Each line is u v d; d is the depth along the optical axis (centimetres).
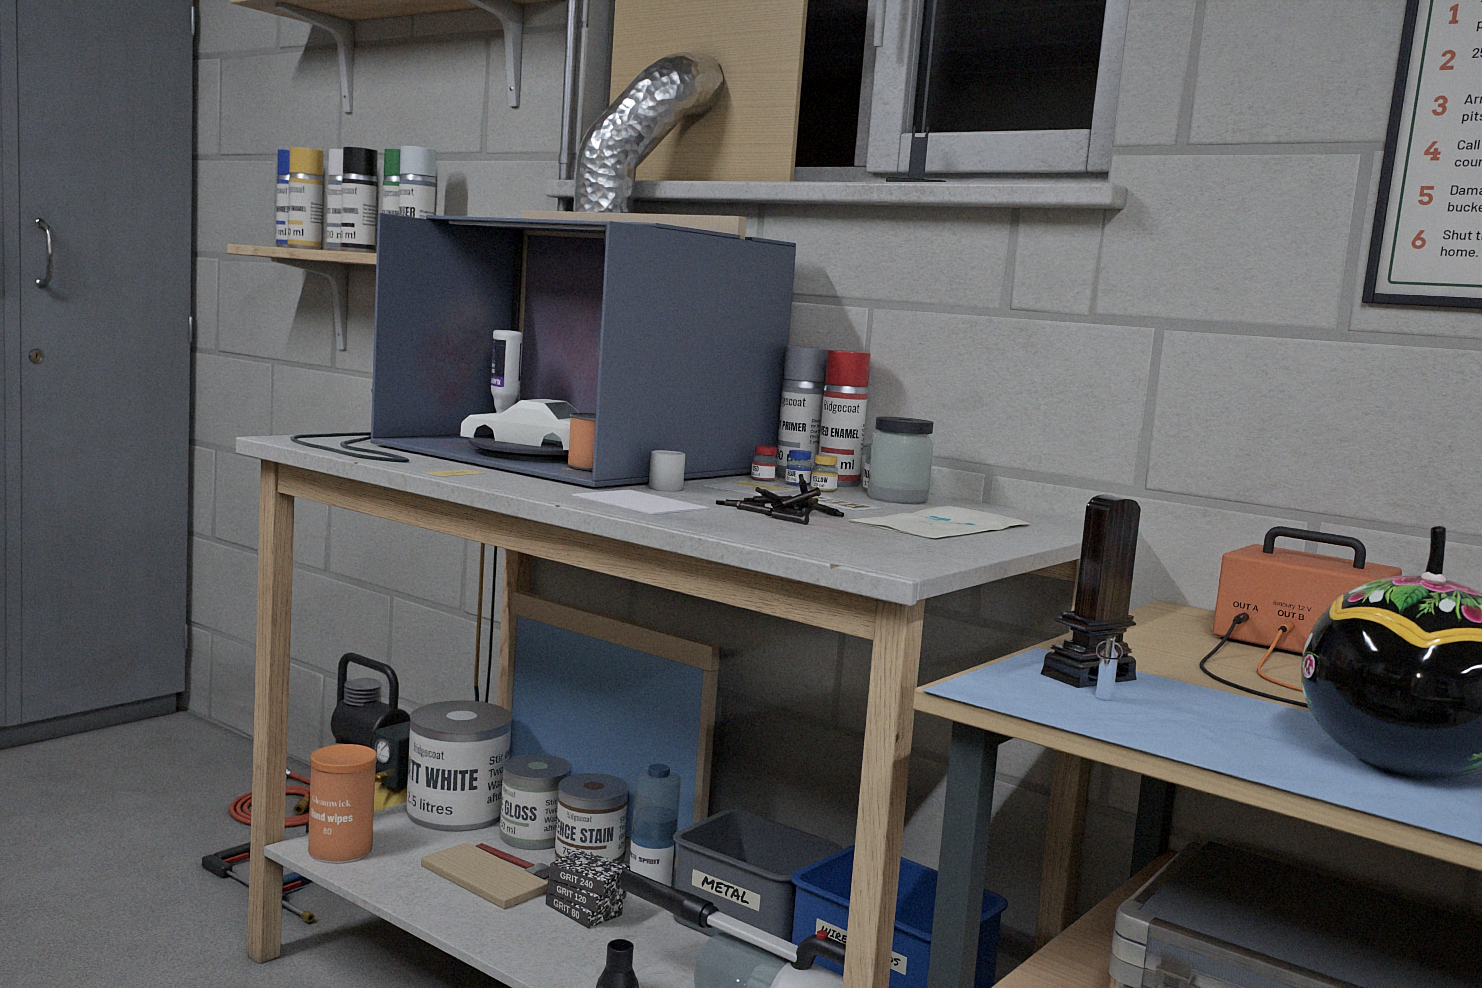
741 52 217.6
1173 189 173.2
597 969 180.4
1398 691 105.3
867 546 149.5
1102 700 126.6
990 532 166.1
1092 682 131.3
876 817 139.7
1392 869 162.8
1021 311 187.4
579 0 234.6
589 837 208.6
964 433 194.0
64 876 239.6
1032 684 130.3
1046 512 187.0
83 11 285.6
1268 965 117.5
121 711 318.3
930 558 145.0
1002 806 194.4
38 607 296.2
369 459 189.3
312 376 290.4
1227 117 168.4
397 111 266.7
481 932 188.2
